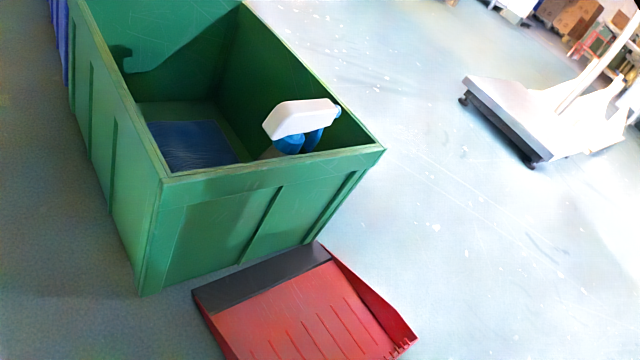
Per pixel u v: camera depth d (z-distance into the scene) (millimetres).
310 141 459
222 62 714
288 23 1247
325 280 569
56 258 450
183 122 682
